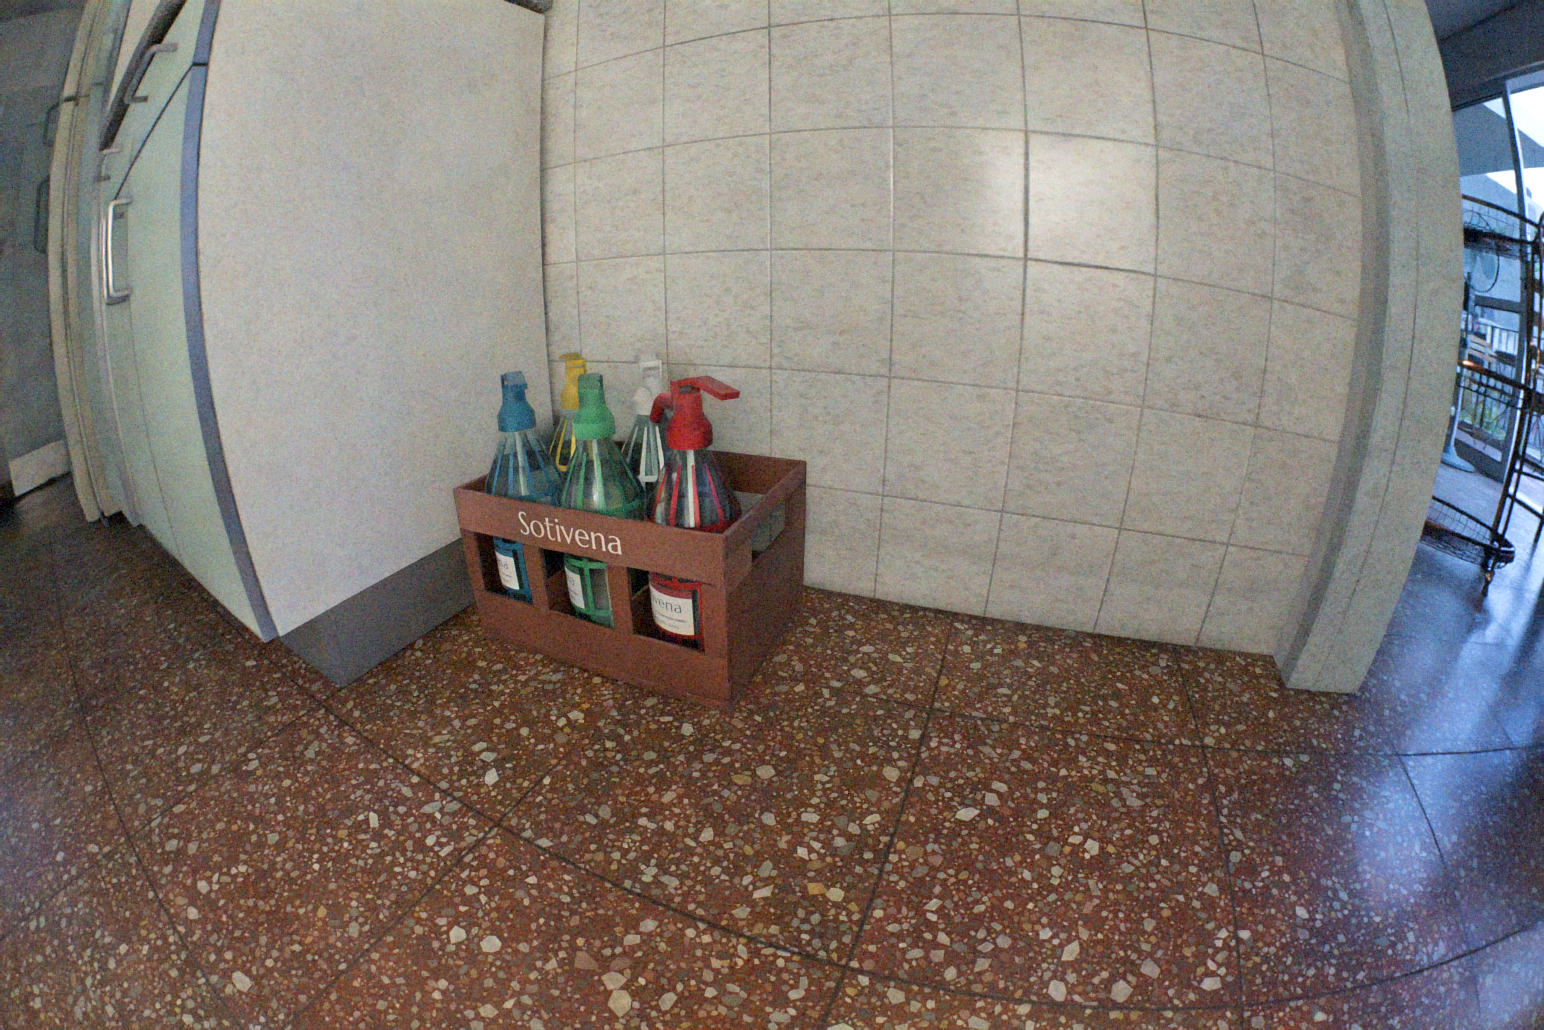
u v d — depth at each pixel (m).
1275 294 0.471
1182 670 0.594
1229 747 0.460
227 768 0.413
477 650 0.670
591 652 0.630
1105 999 0.257
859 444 0.734
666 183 0.710
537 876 0.384
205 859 0.303
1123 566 0.647
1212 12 0.374
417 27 0.484
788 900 0.376
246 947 0.244
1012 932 0.329
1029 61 0.496
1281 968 0.220
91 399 0.788
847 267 0.665
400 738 0.512
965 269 0.614
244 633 0.644
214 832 0.335
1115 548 0.645
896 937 0.339
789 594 0.721
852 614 0.761
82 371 0.804
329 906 0.311
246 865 0.317
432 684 0.601
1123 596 0.658
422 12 0.480
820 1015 0.284
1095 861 0.375
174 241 0.337
